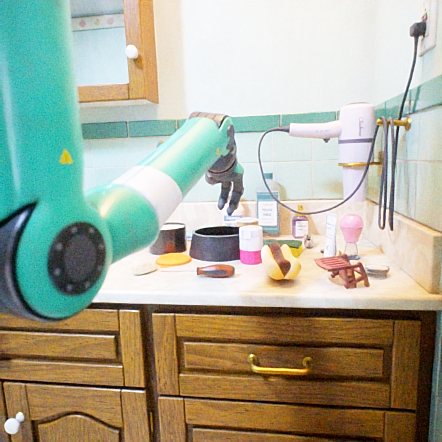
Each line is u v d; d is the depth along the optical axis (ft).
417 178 2.170
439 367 1.917
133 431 2.287
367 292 1.976
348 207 3.341
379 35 2.981
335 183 3.368
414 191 2.219
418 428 2.093
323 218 3.389
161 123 3.488
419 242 2.043
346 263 2.064
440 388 1.898
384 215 2.292
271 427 2.147
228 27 3.300
